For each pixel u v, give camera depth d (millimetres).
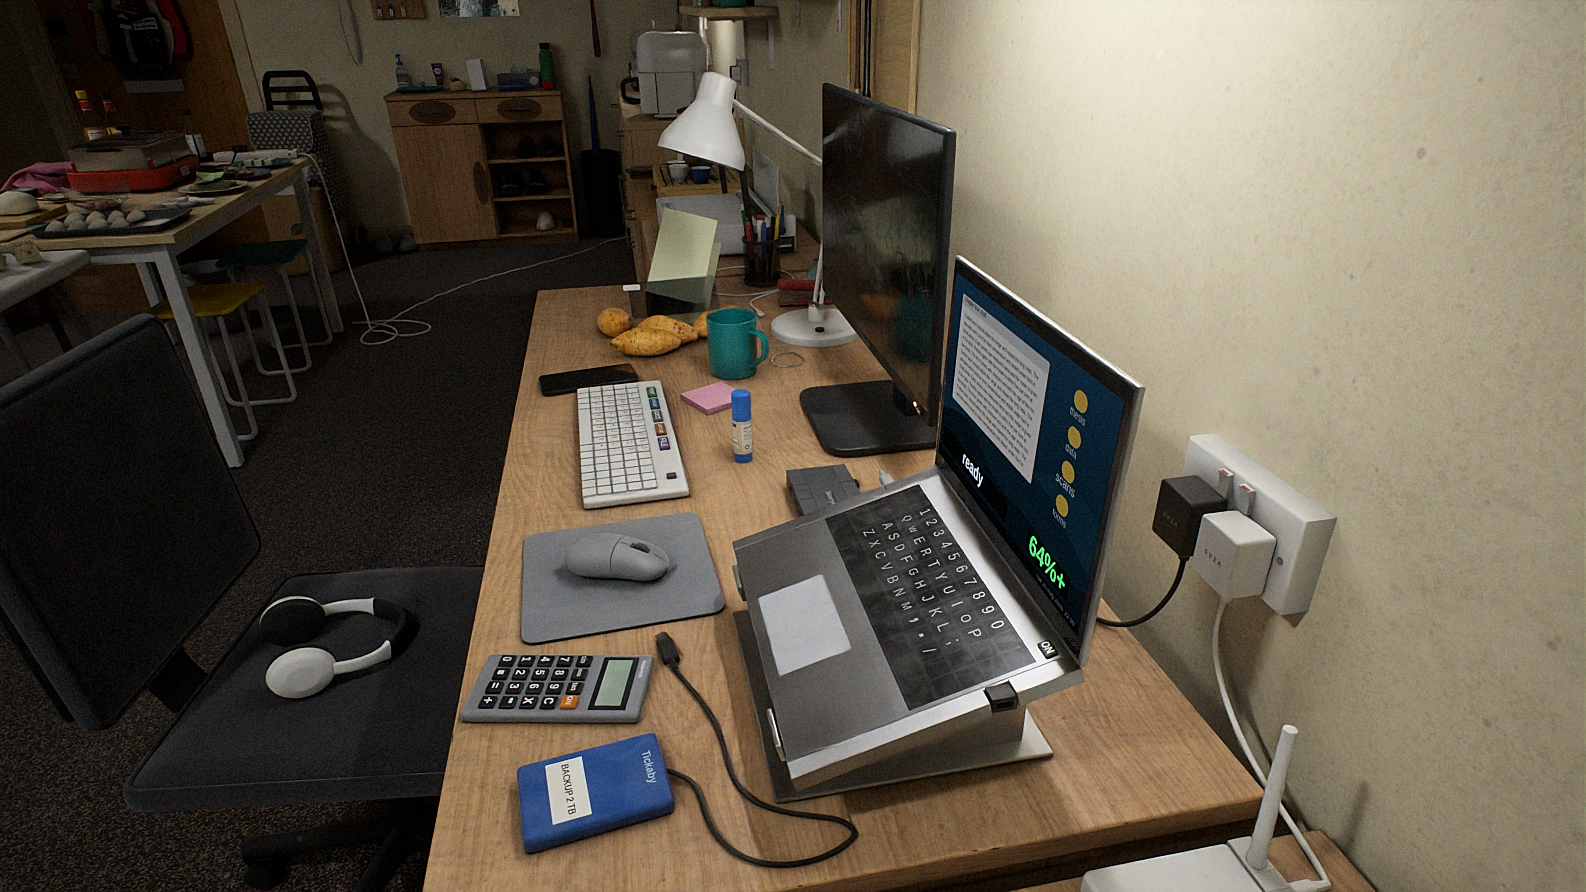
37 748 1733
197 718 1159
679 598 909
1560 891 519
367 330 3895
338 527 2444
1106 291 940
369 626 1312
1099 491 582
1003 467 729
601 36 5051
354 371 3468
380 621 1319
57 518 1015
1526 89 490
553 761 703
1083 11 928
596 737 745
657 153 3317
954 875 649
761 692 782
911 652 689
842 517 869
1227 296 752
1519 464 516
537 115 4841
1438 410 565
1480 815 565
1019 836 653
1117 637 851
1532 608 518
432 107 4722
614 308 1613
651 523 1038
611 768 696
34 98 4600
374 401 3207
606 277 4577
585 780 686
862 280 1212
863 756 624
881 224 1097
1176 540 756
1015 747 721
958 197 1320
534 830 645
